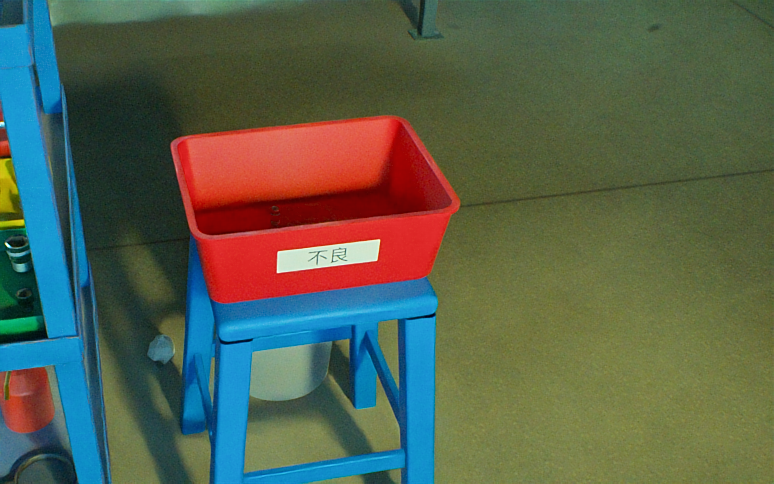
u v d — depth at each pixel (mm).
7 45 739
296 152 1210
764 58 2644
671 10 2912
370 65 2623
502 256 1928
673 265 1901
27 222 851
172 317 1784
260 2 2980
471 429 1557
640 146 2270
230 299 1083
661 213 2046
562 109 2417
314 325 1086
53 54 1314
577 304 1807
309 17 2886
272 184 1229
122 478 1480
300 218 1223
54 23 2861
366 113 2406
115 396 1621
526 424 1565
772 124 2350
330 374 1659
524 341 1725
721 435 1543
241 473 1208
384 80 2551
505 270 1891
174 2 2984
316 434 1550
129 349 1714
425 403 1198
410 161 1178
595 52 2681
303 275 1078
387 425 1565
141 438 1545
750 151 2249
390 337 1736
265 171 1217
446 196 1075
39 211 846
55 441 1315
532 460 1504
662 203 2077
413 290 1110
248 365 1106
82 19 2883
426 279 1129
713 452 1515
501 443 1532
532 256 1927
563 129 2336
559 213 2048
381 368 1392
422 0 2711
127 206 2079
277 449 1525
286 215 1228
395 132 1215
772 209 2056
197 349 1410
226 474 1202
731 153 2242
